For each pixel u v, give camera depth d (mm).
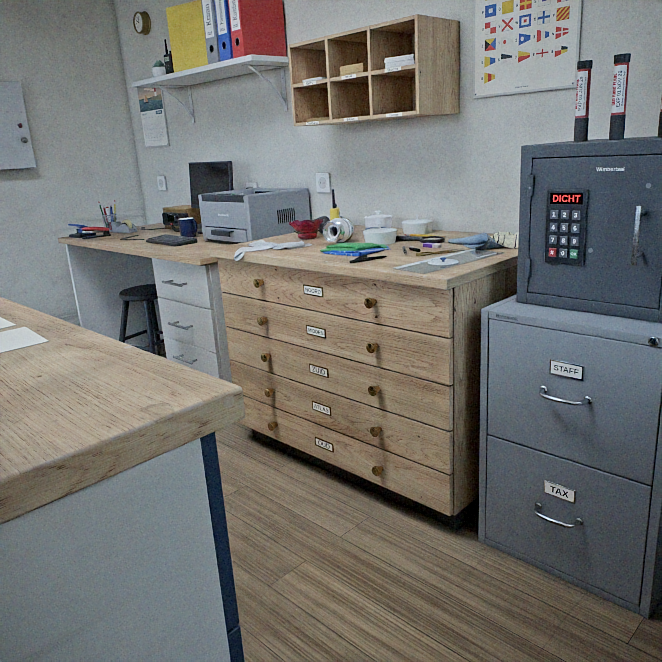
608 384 1393
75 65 3469
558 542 1596
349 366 1914
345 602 1586
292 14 2612
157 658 596
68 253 3393
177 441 558
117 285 3629
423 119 2284
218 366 2580
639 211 1311
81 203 3621
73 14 3417
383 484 1940
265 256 2034
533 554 1662
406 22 1988
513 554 1711
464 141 2187
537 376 1517
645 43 1713
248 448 2435
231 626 665
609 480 1451
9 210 3349
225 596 651
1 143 3189
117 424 535
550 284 1541
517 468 1628
